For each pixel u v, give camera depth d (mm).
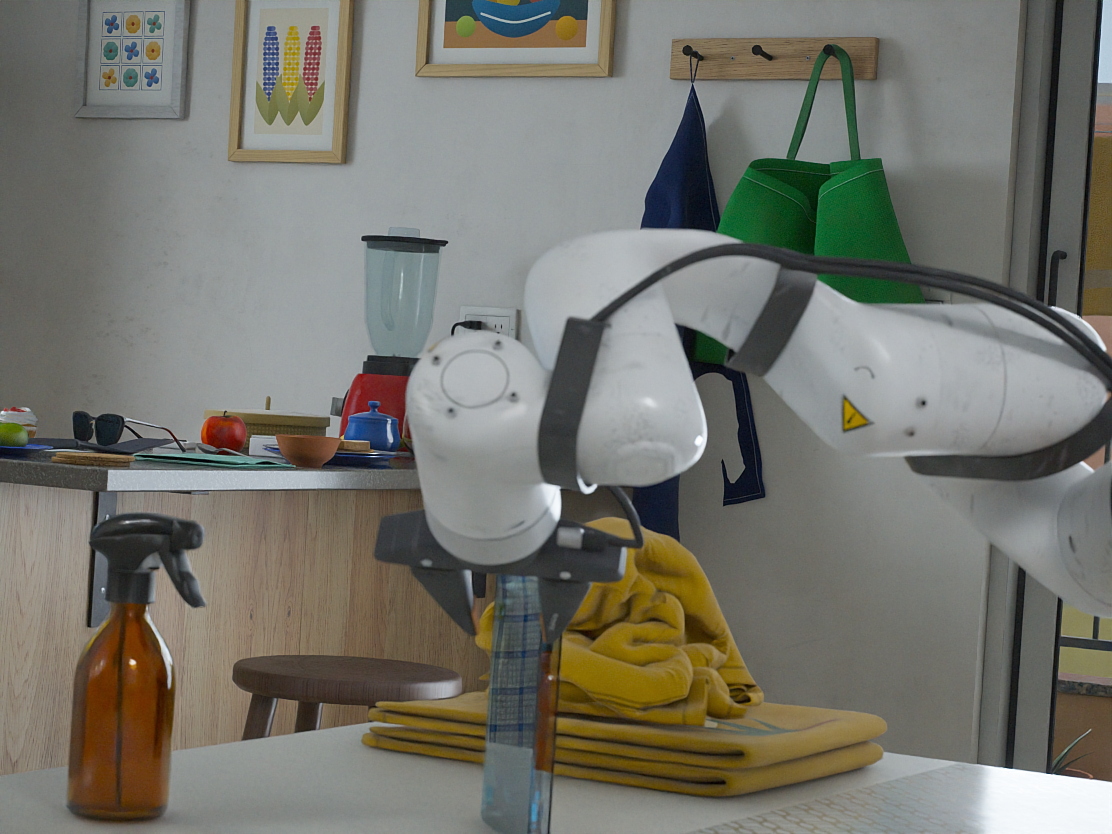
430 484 1440
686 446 1397
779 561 4542
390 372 4644
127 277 5237
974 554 4371
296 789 1876
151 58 5203
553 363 1419
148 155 5217
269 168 5075
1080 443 1519
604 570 1532
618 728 1994
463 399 1390
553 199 4770
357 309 4971
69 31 5319
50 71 5341
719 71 4593
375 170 4957
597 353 1389
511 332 4799
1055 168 4392
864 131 4479
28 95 5368
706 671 2071
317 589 4130
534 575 1544
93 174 5283
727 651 2148
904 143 4443
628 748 1987
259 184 5085
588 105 4738
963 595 4379
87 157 5291
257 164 5088
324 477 3771
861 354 1453
